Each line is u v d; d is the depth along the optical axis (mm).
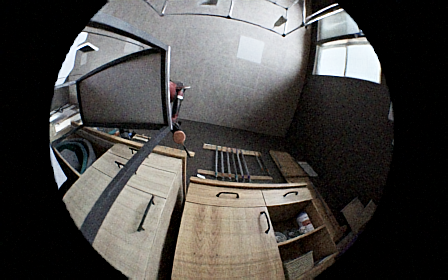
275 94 2462
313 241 407
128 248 156
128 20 1377
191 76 2276
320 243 339
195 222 438
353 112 968
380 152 427
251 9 1557
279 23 950
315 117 1891
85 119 547
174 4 1414
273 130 2861
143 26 1587
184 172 737
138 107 550
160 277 172
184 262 239
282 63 2135
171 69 2179
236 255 304
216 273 215
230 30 1838
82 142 513
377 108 497
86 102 486
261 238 388
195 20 1696
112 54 1755
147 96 527
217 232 409
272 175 1420
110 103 521
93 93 469
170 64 2127
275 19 1636
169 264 341
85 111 516
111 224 196
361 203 493
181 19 1653
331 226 562
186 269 210
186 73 2241
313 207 589
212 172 1284
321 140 1664
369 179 519
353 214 460
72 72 1481
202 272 211
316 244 364
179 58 2081
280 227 701
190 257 268
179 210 723
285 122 2768
